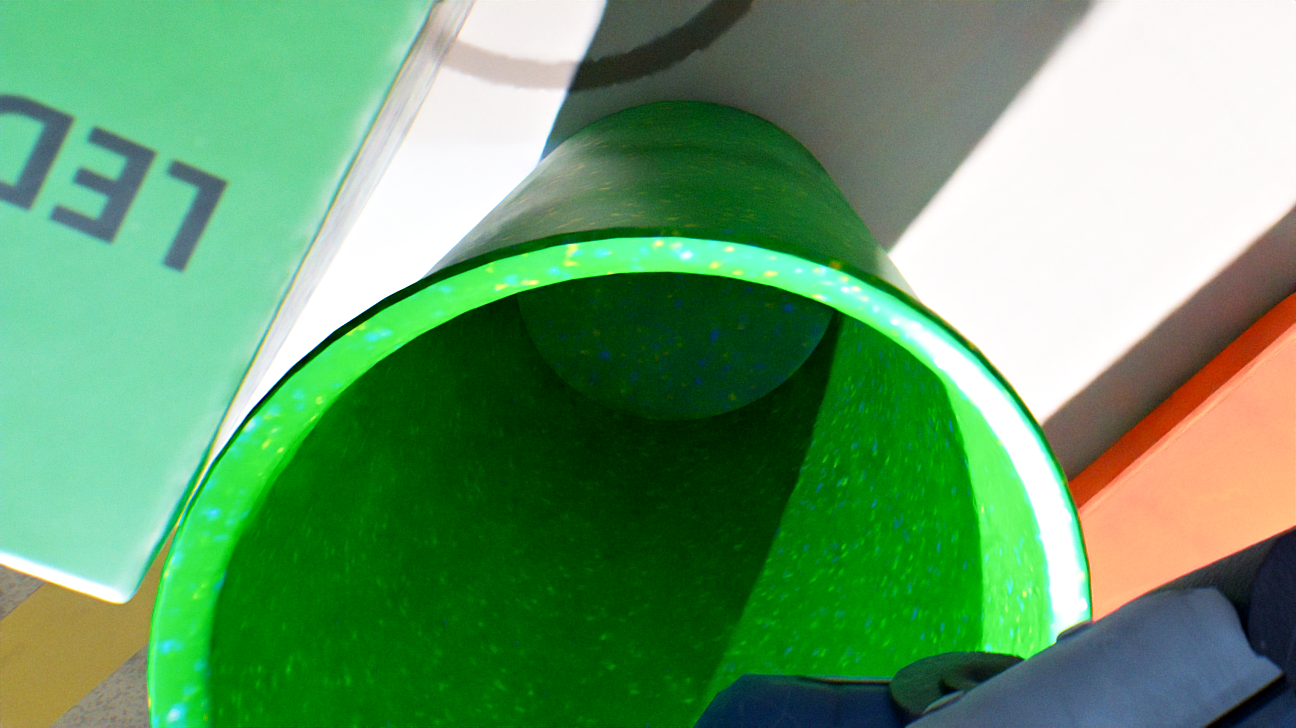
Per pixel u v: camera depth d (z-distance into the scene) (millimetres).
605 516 239
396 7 134
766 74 261
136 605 757
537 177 215
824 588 223
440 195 255
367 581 194
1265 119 279
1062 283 278
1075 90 271
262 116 134
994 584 190
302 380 152
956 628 197
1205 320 285
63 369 135
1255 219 283
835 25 261
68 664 756
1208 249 282
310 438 167
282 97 134
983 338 277
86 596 751
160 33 131
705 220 172
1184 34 273
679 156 207
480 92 253
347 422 184
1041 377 281
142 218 133
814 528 233
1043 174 273
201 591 156
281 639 173
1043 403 282
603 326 257
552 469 241
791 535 235
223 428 146
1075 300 279
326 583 184
